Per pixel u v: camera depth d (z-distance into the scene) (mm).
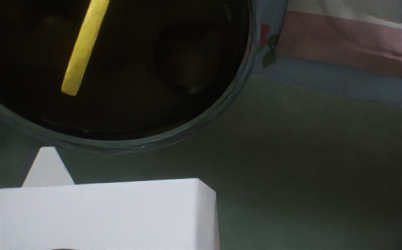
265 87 714
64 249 69
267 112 687
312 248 574
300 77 429
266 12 411
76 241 73
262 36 418
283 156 646
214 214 78
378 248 583
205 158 630
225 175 619
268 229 582
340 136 676
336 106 708
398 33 409
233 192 606
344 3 402
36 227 76
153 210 77
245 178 619
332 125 686
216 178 615
